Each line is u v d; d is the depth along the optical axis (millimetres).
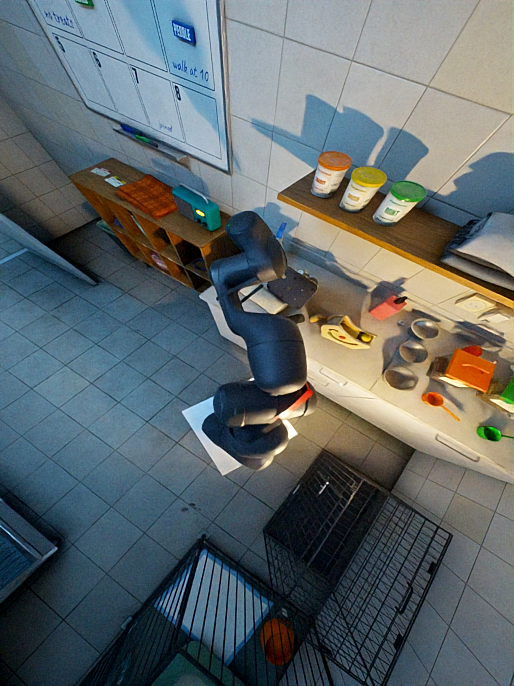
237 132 775
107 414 1596
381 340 994
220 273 470
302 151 715
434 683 785
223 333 1657
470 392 928
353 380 913
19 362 1694
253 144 782
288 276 875
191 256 1440
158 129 933
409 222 647
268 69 585
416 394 909
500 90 429
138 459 1502
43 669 1123
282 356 343
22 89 1202
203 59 634
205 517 1405
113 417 1591
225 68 626
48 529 1332
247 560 1339
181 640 1188
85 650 1157
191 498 1438
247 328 389
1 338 1756
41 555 1166
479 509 1070
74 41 795
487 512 1038
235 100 691
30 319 1832
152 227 1317
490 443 853
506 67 405
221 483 1481
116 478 1452
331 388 1304
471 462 1063
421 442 1266
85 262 2085
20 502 1372
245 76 625
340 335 885
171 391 1687
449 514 1151
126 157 1230
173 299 1996
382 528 1288
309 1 458
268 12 500
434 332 989
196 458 1527
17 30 896
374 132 581
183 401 1665
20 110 1392
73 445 1508
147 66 734
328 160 576
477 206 599
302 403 407
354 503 1478
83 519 1361
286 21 498
